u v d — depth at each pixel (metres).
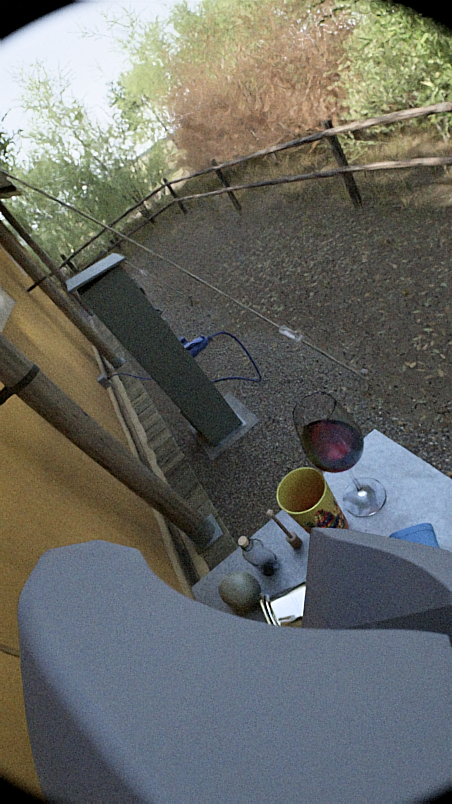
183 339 2.025
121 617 0.054
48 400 1.183
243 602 0.583
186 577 1.661
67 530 1.098
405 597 0.082
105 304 1.615
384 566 0.090
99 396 2.845
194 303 3.877
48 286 3.279
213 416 2.086
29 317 2.640
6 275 2.939
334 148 3.161
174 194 7.635
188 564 1.696
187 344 1.936
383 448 0.692
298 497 0.627
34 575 0.074
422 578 0.077
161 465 2.338
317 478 0.597
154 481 1.499
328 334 2.358
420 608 0.076
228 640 0.050
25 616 0.055
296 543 0.639
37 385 1.155
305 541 0.648
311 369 2.212
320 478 0.588
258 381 2.349
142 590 0.063
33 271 3.176
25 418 1.388
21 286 3.192
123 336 1.704
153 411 2.850
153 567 1.446
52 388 1.196
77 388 2.402
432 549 0.092
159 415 2.762
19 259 3.091
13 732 0.482
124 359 3.905
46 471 1.246
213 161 5.231
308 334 2.476
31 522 0.964
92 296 1.579
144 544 1.535
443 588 0.069
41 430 1.442
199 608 0.058
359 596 0.097
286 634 0.052
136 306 1.673
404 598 0.082
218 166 5.028
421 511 0.578
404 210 2.975
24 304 2.783
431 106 2.108
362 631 0.053
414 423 1.604
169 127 11.579
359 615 0.097
